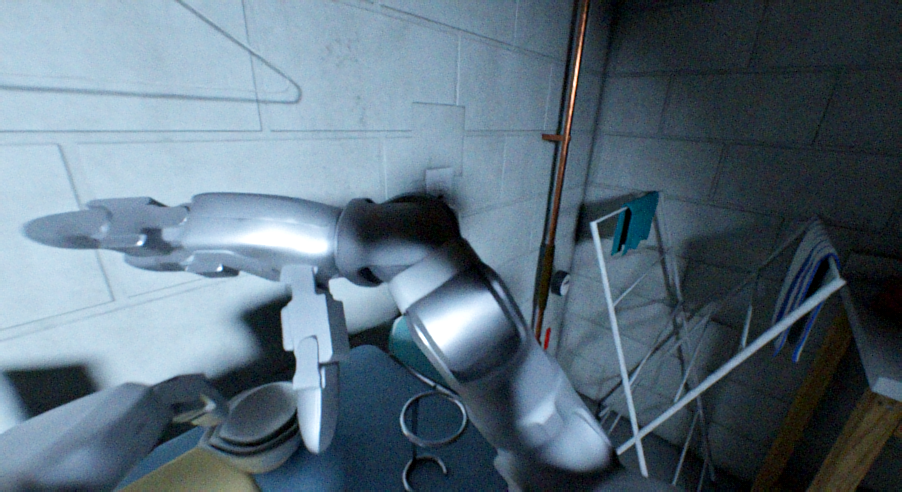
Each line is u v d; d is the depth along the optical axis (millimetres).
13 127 345
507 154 981
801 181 1023
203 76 443
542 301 1234
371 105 628
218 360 549
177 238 183
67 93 364
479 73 811
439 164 797
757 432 1251
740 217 1138
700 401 1264
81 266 407
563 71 1084
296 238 186
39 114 354
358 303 726
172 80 422
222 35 446
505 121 933
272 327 600
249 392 409
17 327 384
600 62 1256
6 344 379
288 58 509
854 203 964
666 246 1305
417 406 375
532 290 1344
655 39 1176
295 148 550
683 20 1115
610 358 1566
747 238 1139
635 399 1532
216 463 393
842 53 915
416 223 186
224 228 178
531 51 939
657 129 1235
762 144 1064
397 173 712
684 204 1234
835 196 985
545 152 1136
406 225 185
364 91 610
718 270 1213
